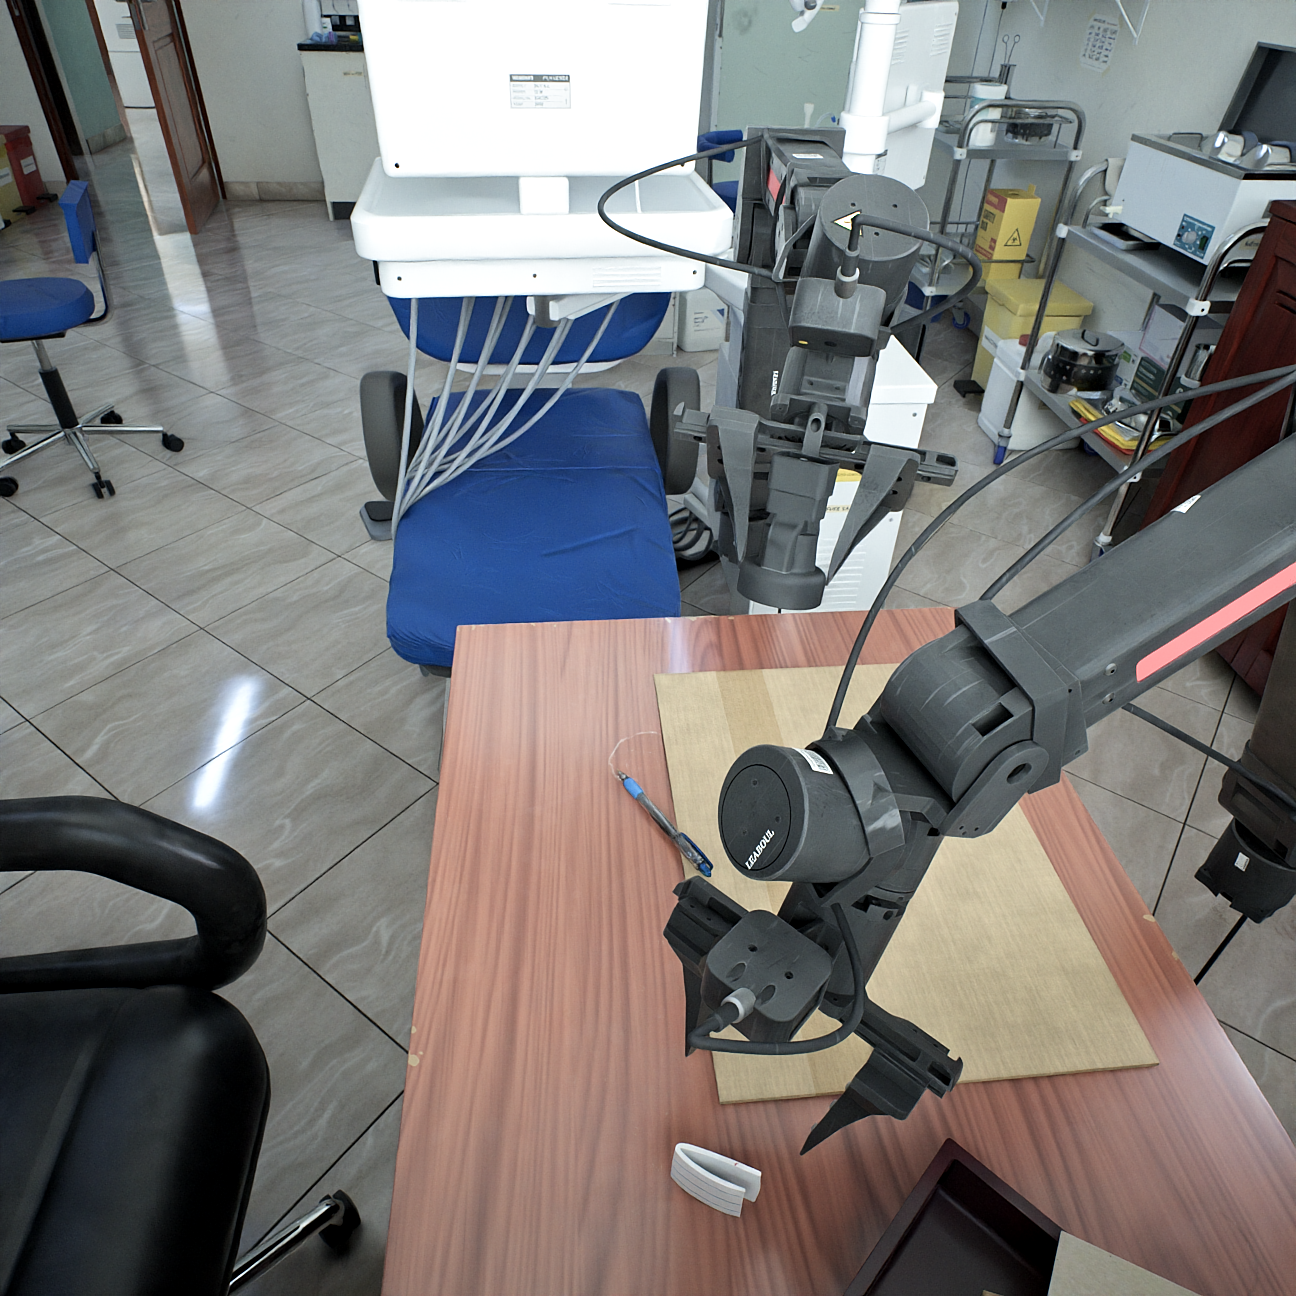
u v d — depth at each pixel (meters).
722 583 2.343
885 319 0.543
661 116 1.047
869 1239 0.514
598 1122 0.561
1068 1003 0.627
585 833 0.740
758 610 1.611
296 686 1.987
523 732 0.831
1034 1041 0.604
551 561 1.473
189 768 1.787
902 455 0.506
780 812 0.399
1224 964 1.499
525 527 1.543
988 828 0.422
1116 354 2.498
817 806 0.390
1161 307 2.438
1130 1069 0.595
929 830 0.439
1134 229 2.409
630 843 0.733
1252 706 2.013
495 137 1.038
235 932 0.878
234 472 2.748
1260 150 2.084
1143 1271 0.452
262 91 5.107
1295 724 0.559
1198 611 0.394
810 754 0.413
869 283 0.506
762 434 0.553
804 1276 0.499
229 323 3.761
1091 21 2.984
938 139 3.079
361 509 2.550
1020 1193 0.534
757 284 0.834
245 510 2.573
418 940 1.498
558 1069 0.586
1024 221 3.152
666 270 1.172
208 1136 0.767
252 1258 1.036
